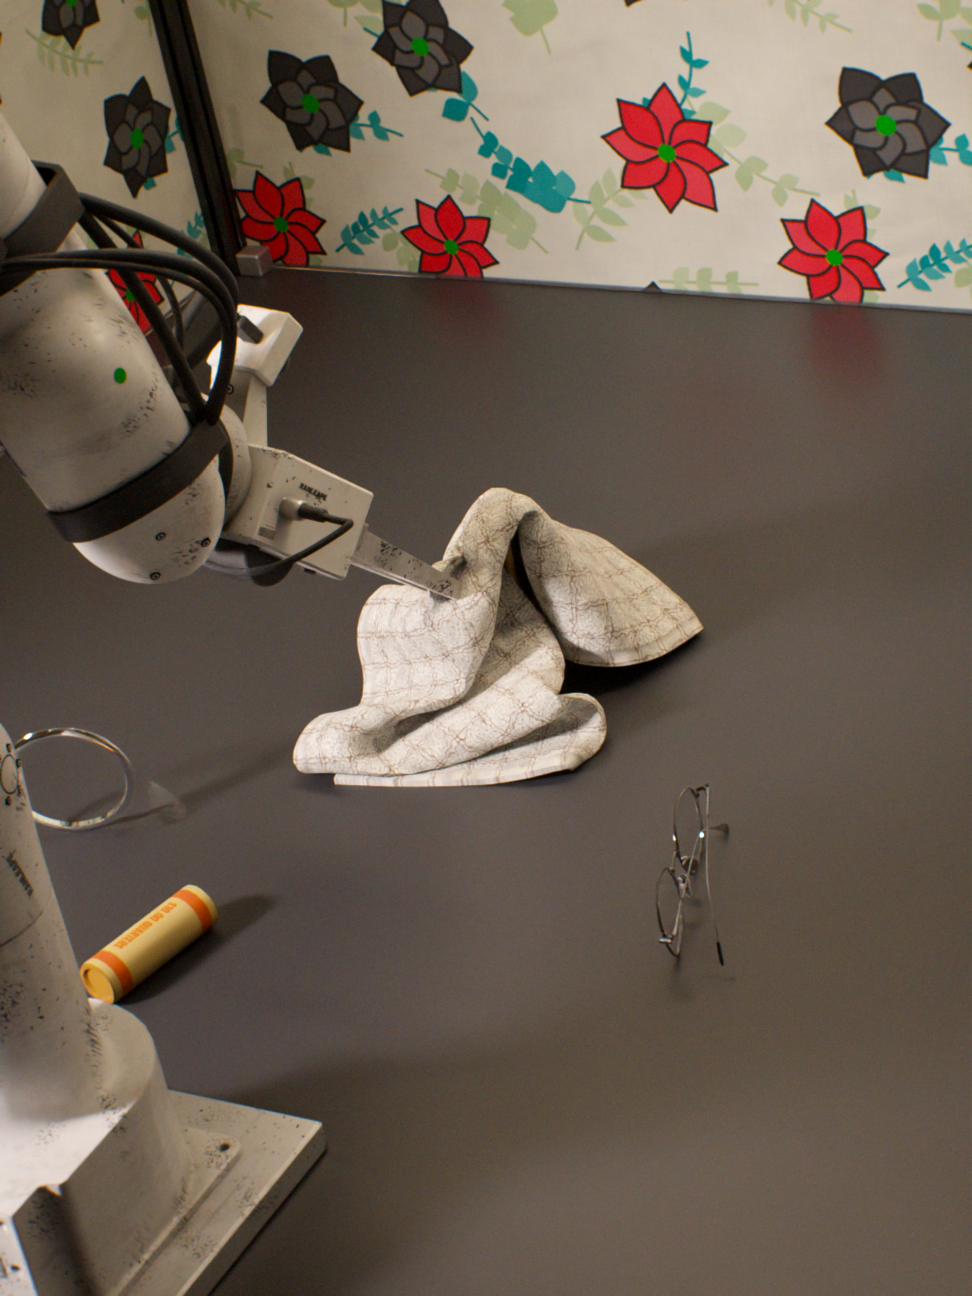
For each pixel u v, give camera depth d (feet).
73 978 4.758
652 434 6.907
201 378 7.530
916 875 5.423
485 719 5.889
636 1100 5.058
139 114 7.671
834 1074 5.027
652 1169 4.914
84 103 7.489
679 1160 4.920
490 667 6.032
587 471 6.819
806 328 7.201
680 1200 4.844
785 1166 4.867
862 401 6.866
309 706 6.219
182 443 4.947
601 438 6.932
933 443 6.659
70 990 4.743
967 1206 4.724
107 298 4.877
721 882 5.503
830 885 5.441
